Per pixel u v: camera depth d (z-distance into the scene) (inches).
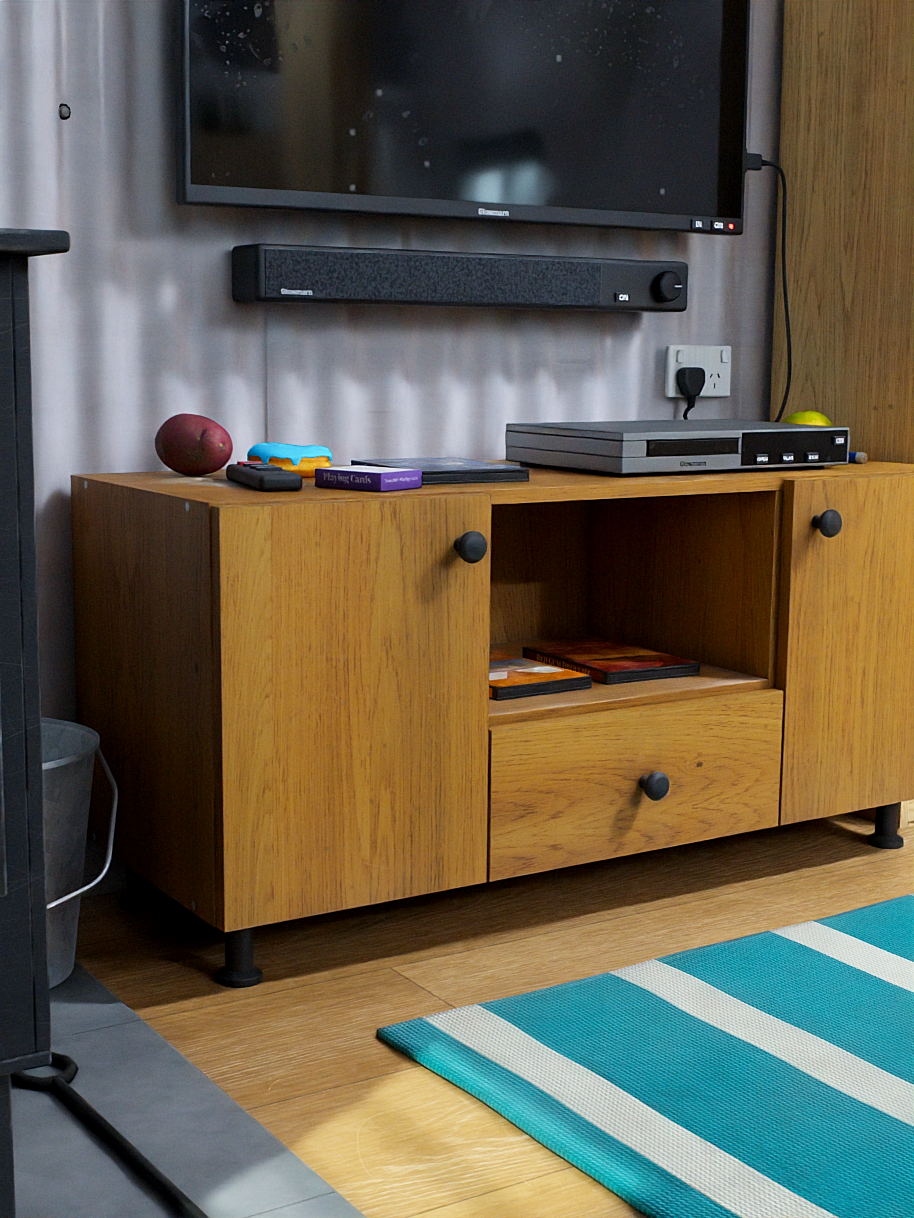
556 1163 53.70
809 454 82.22
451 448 86.59
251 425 81.04
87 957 71.19
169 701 67.87
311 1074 60.07
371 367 83.98
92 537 73.86
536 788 72.30
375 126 78.02
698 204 88.75
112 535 71.81
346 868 67.73
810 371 94.51
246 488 69.37
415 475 69.73
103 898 78.74
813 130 92.88
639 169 86.40
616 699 75.03
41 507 75.41
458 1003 66.69
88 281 75.43
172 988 67.90
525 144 82.52
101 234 75.17
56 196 74.30
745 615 80.83
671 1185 51.69
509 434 83.79
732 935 74.66
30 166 73.11
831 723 81.34
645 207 86.93
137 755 71.28
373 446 84.58
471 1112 57.22
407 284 80.20
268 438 81.30
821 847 87.89
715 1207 50.38
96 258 75.28
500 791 71.30
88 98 74.20
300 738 65.79
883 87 88.39
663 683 78.61
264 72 74.73
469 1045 61.93
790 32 93.78
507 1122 56.51
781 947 72.31
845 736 81.98
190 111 73.14
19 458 43.29
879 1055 61.66
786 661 79.25
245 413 80.64
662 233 92.44
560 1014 64.91
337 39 76.40
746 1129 55.74
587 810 73.97
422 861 69.66
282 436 81.31
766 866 84.60
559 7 82.50
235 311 79.19
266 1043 62.68
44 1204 50.28
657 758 75.72
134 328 77.25
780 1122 56.26
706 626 83.29
